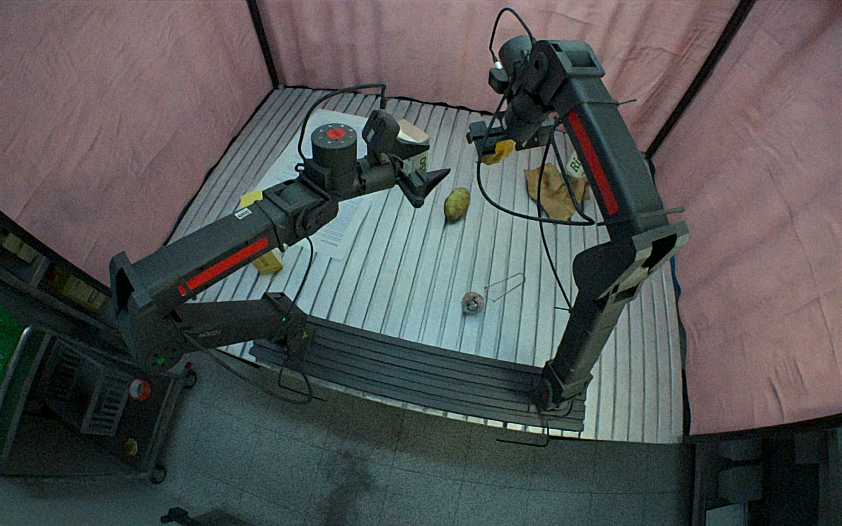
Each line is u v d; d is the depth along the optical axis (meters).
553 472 1.212
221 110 0.907
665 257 0.302
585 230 0.860
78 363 1.113
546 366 0.516
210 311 0.391
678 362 0.675
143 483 1.050
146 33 0.544
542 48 0.336
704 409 0.570
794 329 0.383
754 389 0.446
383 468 1.218
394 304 0.739
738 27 0.560
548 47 0.326
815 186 0.376
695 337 0.670
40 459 0.695
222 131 0.940
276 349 0.629
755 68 0.520
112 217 0.605
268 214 0.378
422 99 1.098
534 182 0.919
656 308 0.748
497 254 0.812
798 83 0.394
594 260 0.331
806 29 0.352
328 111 1.068
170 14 0.593
